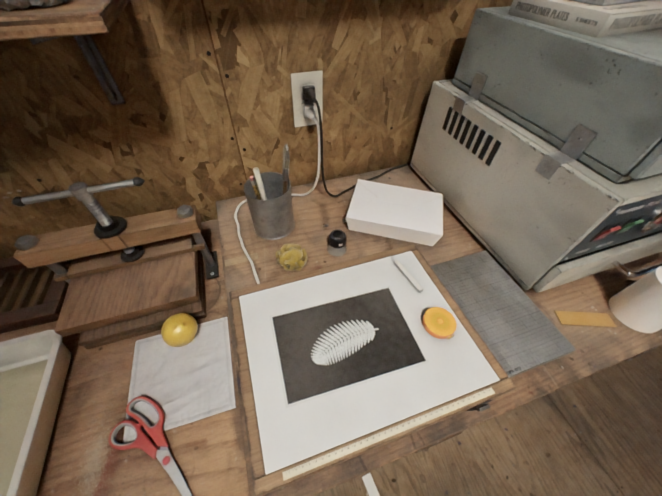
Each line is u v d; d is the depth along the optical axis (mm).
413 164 810
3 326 537
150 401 470
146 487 411
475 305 518
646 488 1039
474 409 401
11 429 452
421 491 1029
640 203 404
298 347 424
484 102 572
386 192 688
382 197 675
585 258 498
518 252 544
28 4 292
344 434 353
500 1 604
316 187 779
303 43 547
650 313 480
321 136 590
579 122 423
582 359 477
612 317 528
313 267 599
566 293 561
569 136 440
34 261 492
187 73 525
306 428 357
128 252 560
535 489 1035
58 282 596
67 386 499
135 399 472
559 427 1163
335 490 1030
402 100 704
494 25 514
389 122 739
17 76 456
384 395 382
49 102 493
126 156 597
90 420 465
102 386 499
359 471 378
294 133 678
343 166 797
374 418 365
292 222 657
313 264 604
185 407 478
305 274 512
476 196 612
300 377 396
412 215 633
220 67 534
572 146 438
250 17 494
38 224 645
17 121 498
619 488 1039
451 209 700
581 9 413
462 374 401
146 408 476
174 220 531
